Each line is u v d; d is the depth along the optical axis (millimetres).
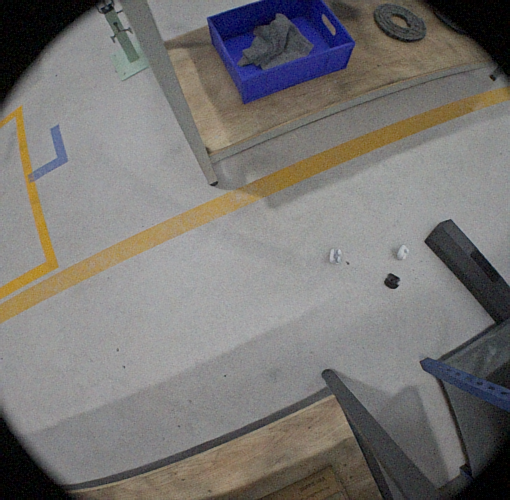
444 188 1082
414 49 902
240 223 1058
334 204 1069
